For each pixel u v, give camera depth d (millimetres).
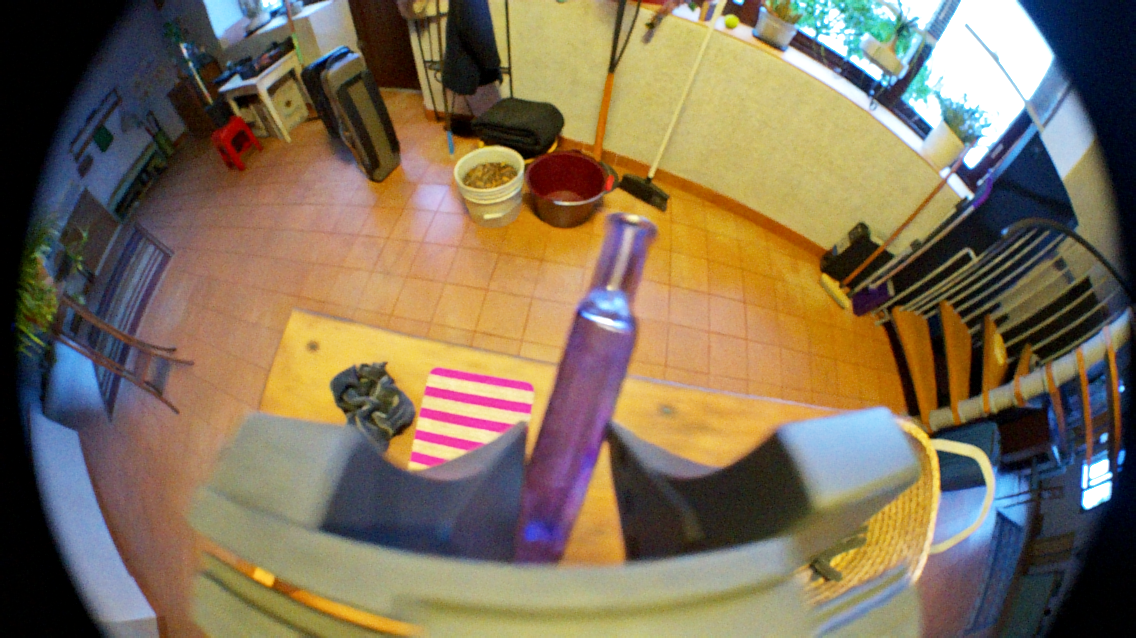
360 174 1647
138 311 1127
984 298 1015
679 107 1231
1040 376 437
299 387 459
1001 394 678
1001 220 656
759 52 913
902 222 1176
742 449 490
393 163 1619
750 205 1646
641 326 1422
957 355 1077
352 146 1348
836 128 1020
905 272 1306
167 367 1063
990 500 197
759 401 523
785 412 519
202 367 1118
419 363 499
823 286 1606
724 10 1005
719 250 1624
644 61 1166
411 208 1564
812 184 1335
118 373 564
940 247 1045
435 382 488
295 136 1809
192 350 1137
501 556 84
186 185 1621
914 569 267
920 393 1213
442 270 1441
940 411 1083
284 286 1342
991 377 806
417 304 1371
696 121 1348
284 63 1302
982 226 773
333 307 1328
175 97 1221
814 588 383
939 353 1586
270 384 452
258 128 1717
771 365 1410
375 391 464
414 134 1801
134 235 1367
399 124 1843
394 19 1434
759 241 1686
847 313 1580
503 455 91
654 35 1033
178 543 710
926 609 867
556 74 1366
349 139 1318
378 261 1434
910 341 1316
